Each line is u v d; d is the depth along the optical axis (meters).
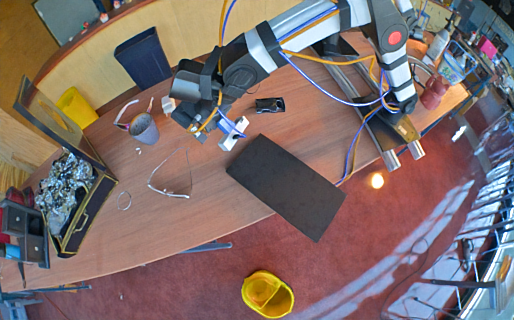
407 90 0.324
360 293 1.155
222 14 0.221
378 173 1.550
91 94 1.878
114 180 0.461
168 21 1.682
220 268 1.315
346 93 0.557
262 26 0.220
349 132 0.508
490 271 0.735
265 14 2.116
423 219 1.330
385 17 0.159
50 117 0.262
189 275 1.292
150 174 0.484
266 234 1.409
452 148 1.606
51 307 0.952
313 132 0.511
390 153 0.448
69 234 0.345
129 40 1.505
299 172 0.448
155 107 0.584
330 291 1.193
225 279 1.279
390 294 1.106
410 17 0.392
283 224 1.433
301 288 1.224
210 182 0.468
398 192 1.463
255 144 0.483
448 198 1.371
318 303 1.162
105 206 0.449
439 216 1.313
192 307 1.182
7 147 0.688
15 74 0.749
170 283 1.261
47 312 0.895
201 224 0.427
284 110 0.535
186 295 1.223
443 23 2.882
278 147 0.477
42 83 1.190
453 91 0.602
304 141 0.501
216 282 1.270
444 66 0.582
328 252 1.321
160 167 0.491
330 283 1.220
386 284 1.151
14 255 0.249
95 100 1.995
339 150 0.486
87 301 1.105
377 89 0.547
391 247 1.276
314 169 0.468
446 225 1.262
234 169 0.459
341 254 1.305
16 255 0.260
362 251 1.296
